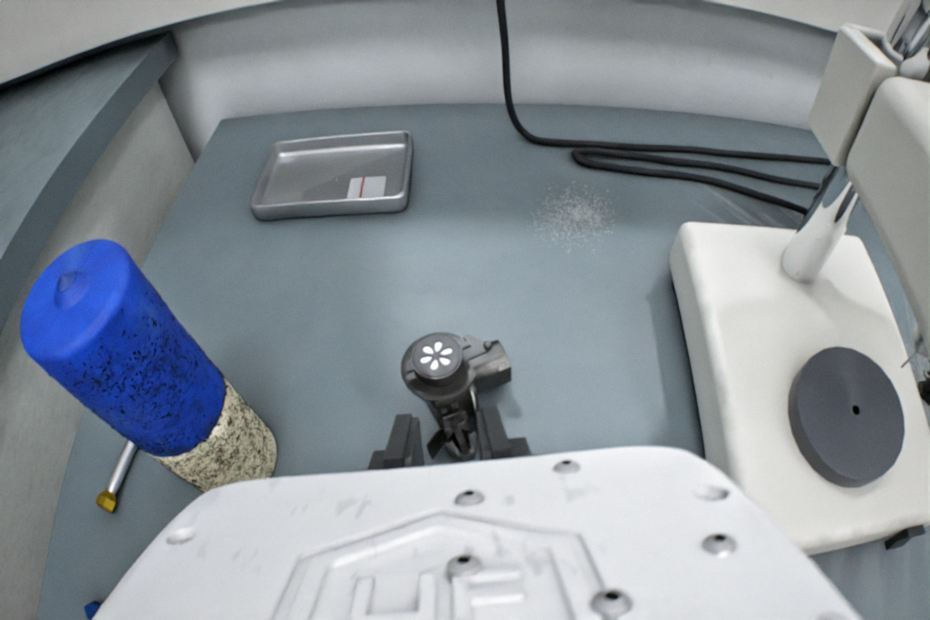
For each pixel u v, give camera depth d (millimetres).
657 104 492
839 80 191
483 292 367
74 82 399
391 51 468
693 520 65
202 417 224
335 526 73
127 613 52
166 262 406
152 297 188
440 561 64
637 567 56
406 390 328
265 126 506
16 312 313
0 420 289
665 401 311
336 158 459
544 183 427
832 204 242
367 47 465
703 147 440
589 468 86
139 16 374
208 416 228
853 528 206
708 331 284
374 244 399
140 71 393
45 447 340
